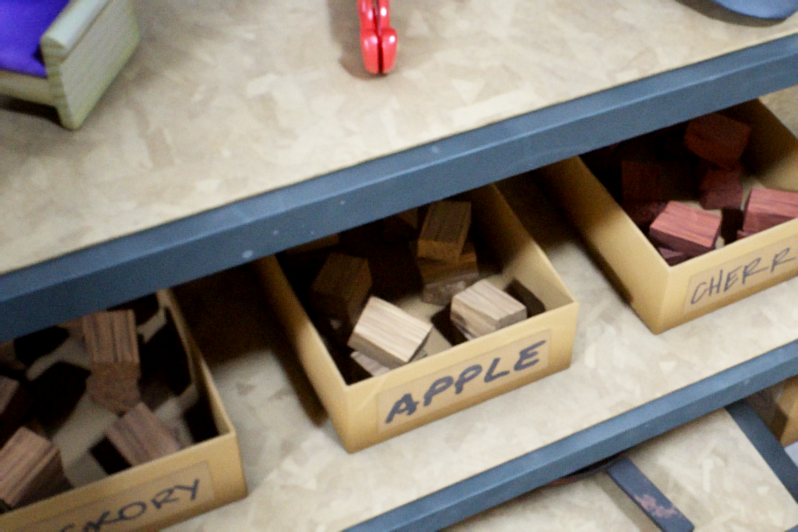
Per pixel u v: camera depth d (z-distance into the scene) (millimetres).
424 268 1094
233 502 986
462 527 1454
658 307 1123
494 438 1058
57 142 702
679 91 805
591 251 1199
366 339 999
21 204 670
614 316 1158
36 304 647
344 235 1175
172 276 685
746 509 1517
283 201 700
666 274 1091
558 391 1097
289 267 1121
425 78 773
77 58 691
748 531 1498
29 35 686
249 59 766
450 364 1014
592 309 1160
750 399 1771
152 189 689
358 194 718
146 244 669
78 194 680
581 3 840
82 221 668
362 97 756
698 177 1240
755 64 828
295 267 1124
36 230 660
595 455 1087
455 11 819
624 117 795
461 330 1083
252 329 1098
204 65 757
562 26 822
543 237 1209
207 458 931
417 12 813
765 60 832
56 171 688
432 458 1038
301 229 713
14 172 684
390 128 742
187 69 753
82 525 910
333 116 742
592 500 1499
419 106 757
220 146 716
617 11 839
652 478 1529
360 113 747
